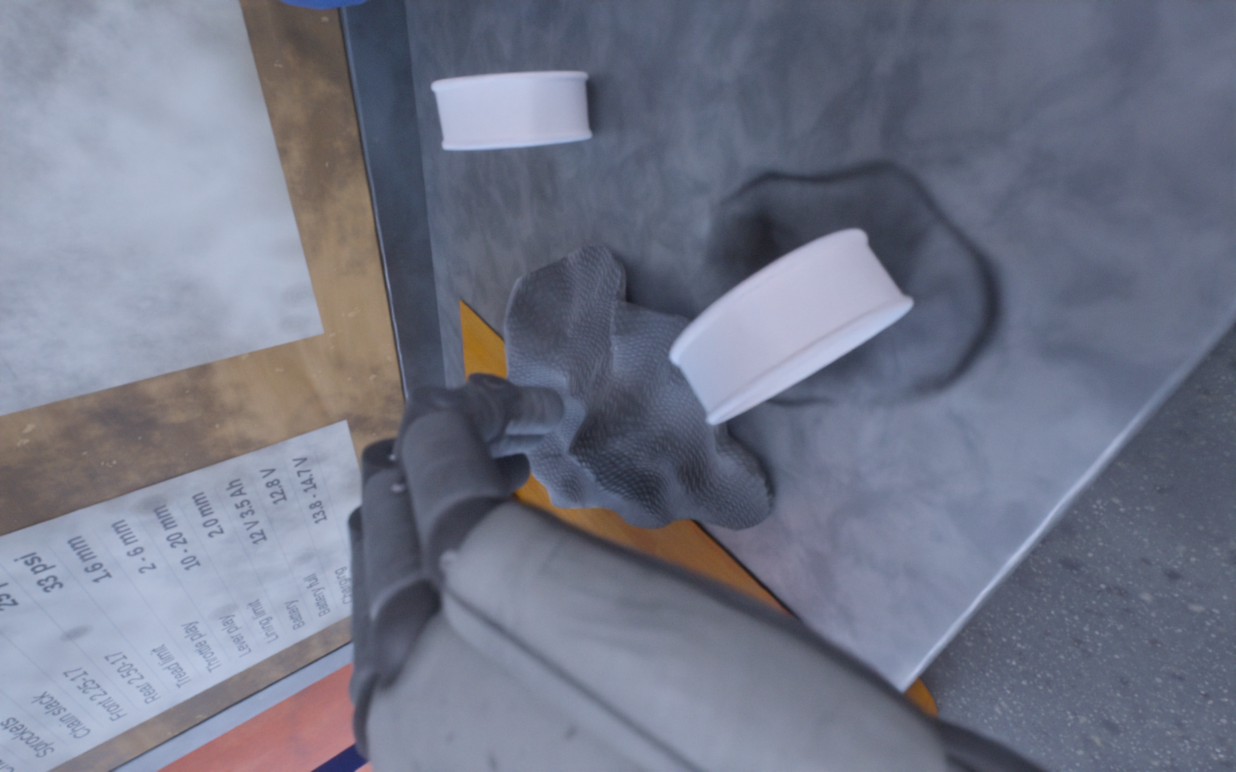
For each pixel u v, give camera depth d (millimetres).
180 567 371
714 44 149
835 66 127
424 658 80
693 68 157
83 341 273
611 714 65
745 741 60
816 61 130
